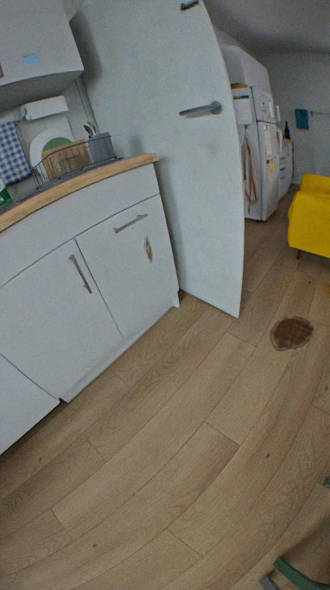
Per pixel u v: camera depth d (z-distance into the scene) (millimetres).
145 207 816
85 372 933
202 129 585
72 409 972
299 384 767
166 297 1159
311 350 859
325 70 923
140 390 978
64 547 445
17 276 569
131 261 882
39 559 379
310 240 1145
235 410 788
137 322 1064
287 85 1658
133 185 730
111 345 992
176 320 1255
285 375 823
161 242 965
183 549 415
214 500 542
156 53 406
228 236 849
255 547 346
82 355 883
